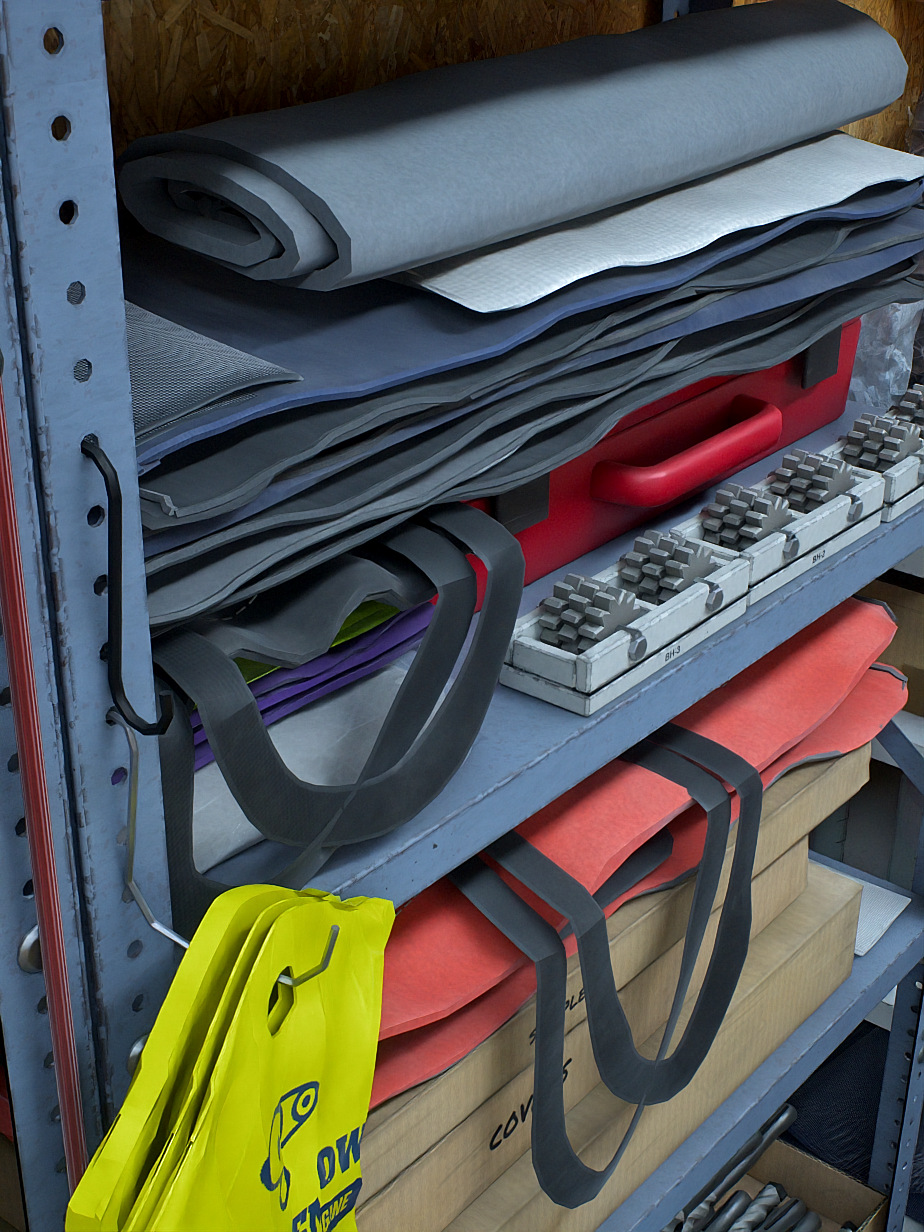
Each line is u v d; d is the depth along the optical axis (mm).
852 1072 1885
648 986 1063
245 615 728
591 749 857
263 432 673
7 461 508
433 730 749
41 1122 619
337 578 729
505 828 815
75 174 511
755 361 932
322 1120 694
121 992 632
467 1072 906
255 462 659
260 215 692
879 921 1338
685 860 1049
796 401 1169
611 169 818
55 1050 601
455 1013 917
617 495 991
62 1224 644
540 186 777
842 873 1394
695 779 1012
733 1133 1154
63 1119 615
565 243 815
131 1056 644
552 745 830
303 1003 632
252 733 659
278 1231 641
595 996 924
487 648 762
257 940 600
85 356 534
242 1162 608
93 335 534
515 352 780
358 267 700
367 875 739
